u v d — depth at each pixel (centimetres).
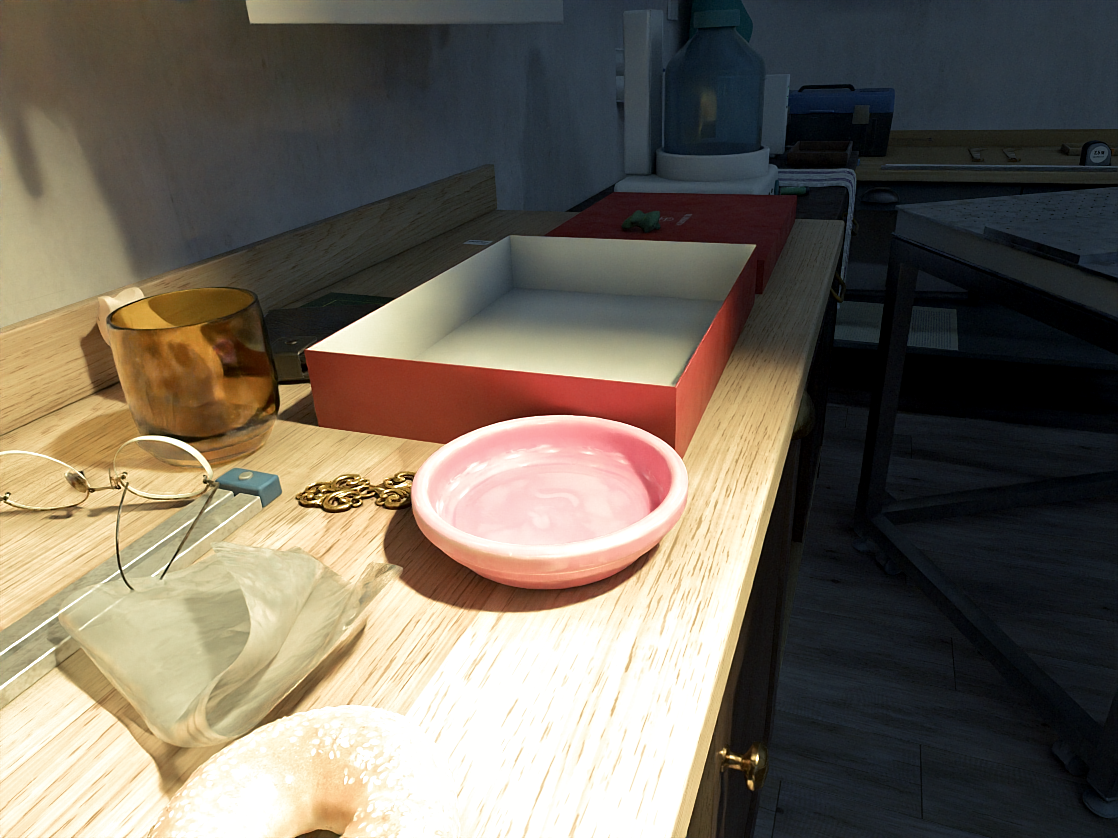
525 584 32.5
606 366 54.7
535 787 24.2
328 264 76.4
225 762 22.2
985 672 148.0
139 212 58.0
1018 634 156.7
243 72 65.7
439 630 30.8
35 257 51.2
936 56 250.8
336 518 38.6
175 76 59.5
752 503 38.1
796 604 167.9
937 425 239.5
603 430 40.0
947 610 150.8
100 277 55.7
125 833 23.3
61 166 52.1
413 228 89.7
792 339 58.1
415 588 33.3
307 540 37.0
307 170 74.4
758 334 59.4
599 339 59.6
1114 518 191.3
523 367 55.2
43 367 50.9
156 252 59.8
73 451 46.6
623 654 29.2
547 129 125.8
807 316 62.6
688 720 26.2
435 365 43.2
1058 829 118.7
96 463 45.0
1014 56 243.5
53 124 51.3
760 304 65.9
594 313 65.3
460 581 33.6
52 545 37.5
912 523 193.2
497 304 68.8
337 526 37.9
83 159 53.5
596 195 143.2
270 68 68.5
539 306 67.7
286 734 23.1
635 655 29.1
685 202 91.8
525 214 104.8
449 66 95.9
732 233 76.5
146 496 40.0
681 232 77.9
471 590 33.0
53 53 50.7
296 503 40.0
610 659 29.0
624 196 97.0
